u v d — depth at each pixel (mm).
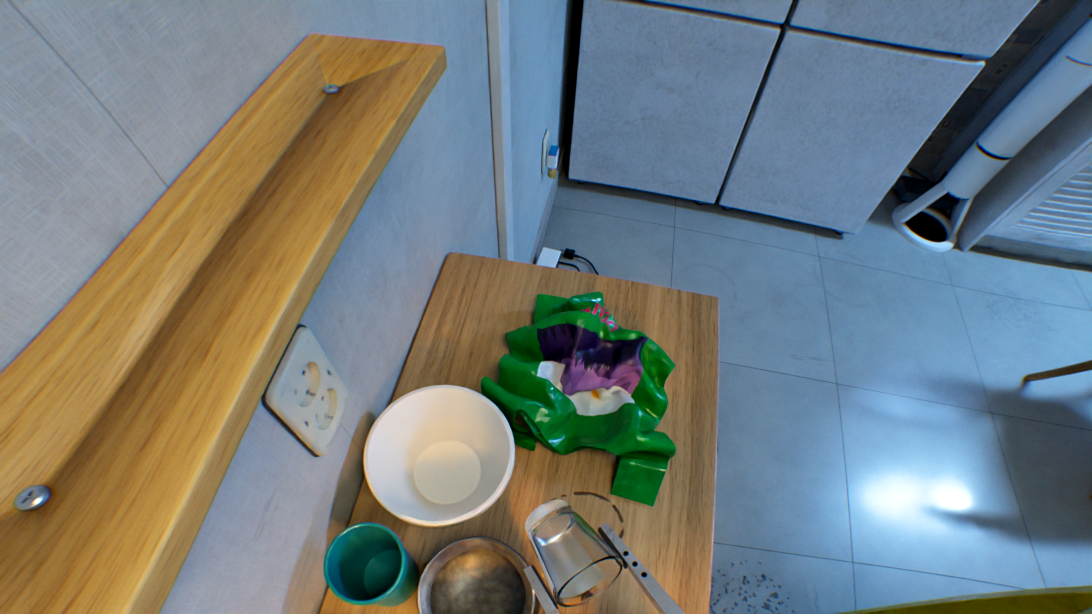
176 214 228
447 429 590
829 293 1825
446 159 667
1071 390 1672
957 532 1388
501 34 721
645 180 1916
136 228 222
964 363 1704
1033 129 1581
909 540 1370
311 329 412
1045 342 1779
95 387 180
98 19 196
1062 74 1463
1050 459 1527
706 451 615
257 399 196
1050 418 1607
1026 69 1837
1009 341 1770
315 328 419
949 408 1604
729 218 1989
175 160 240
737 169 1792
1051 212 1784
